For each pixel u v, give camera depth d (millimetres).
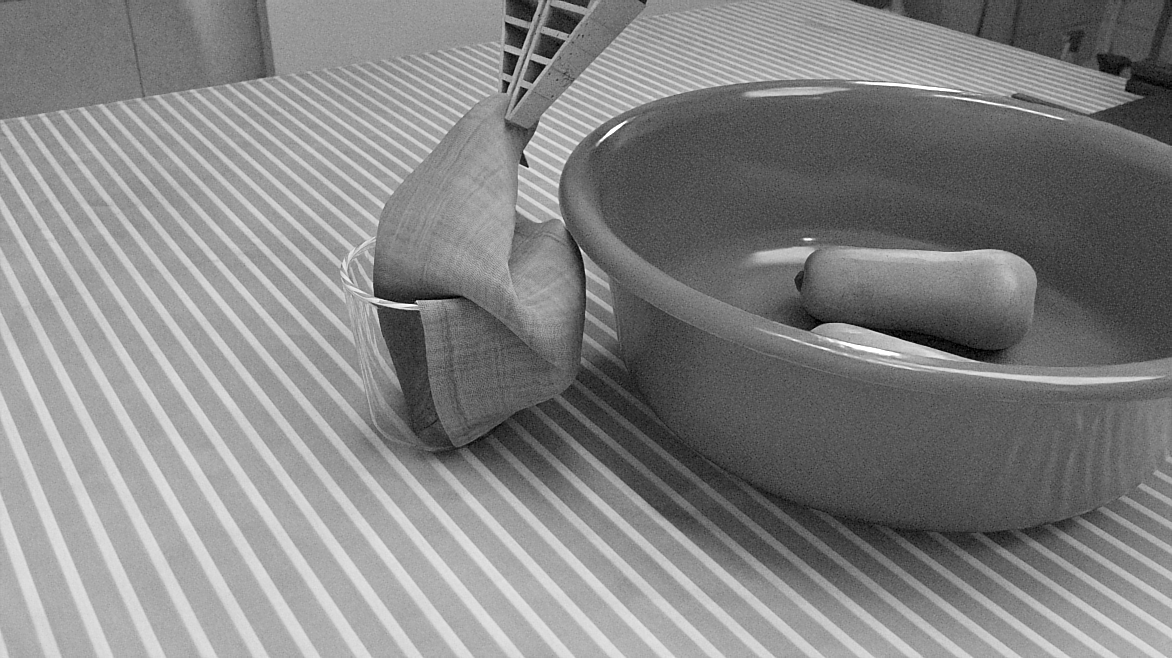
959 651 420
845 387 416
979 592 449
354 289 476
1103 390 378
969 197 670
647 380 510
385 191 795
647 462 520
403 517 479
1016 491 438
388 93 993
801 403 431
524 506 488
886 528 483
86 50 1594
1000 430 413
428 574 449
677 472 514
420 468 510
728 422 465
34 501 481
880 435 425
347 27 1646
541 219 760
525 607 434
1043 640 427
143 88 1669
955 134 663
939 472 431
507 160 488
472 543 466
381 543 464
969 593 448
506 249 457
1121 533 485
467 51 1119
